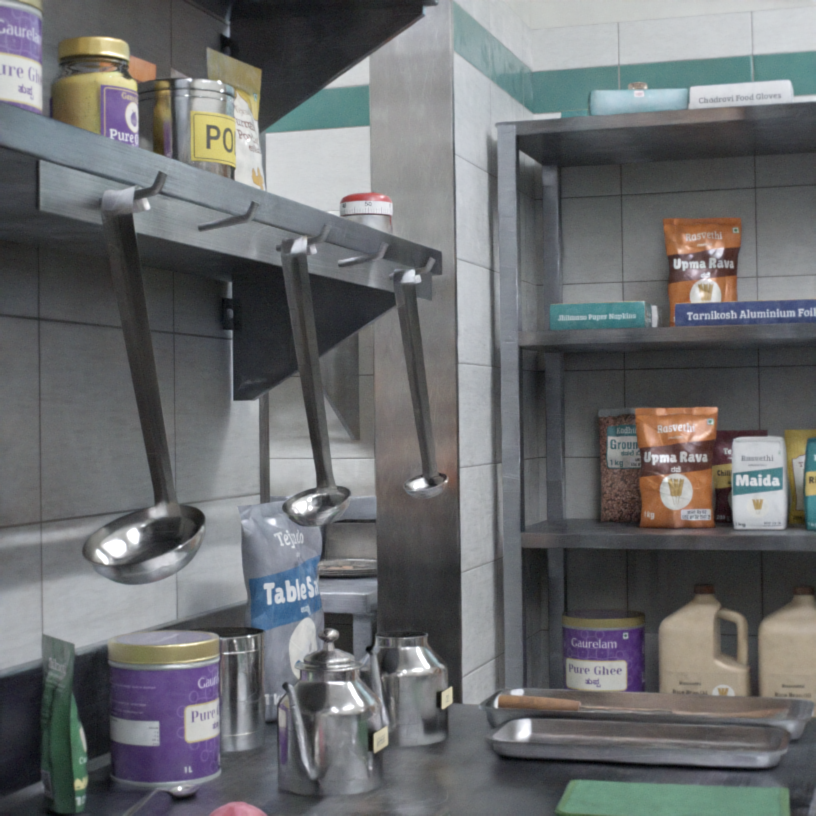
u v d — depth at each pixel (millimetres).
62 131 1039
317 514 1332
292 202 1433
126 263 1069
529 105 3603
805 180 3454
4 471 1472
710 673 3182
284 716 1459
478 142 3159
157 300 1783
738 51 3501
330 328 1925
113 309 1682
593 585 3588
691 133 3188
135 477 1724
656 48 3557
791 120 3055
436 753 1615
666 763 1537
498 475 3266
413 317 1673
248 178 1706
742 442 3155
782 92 3103
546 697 1838
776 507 3124
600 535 3127
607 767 1539
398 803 1407
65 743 1370
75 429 1600
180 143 1358
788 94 3099
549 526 3344
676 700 1793
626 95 3180
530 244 3586
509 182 3189
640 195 3565
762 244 3481
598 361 3590
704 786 1439
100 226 1373
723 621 3498
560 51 3624
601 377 3588
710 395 3513
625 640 3272
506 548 3183
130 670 1488
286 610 1811
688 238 3354
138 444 1732
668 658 3213
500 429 3289
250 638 1649
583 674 3280
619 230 3579
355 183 3773
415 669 1657
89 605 1621
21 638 1494
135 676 1486
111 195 1071
